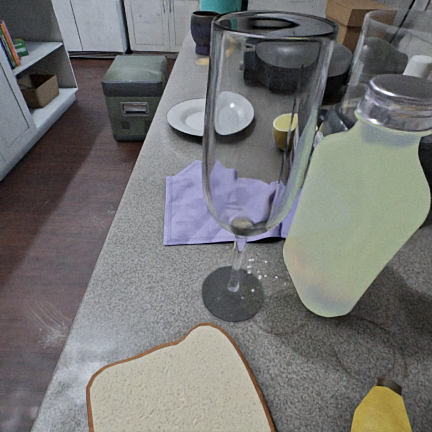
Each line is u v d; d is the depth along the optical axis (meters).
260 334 0.240
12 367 1.054
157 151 0.443
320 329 0.244
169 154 0.438
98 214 1.643
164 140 0.468
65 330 1.156
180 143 0.462
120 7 3.419
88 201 1.722
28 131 1.999
